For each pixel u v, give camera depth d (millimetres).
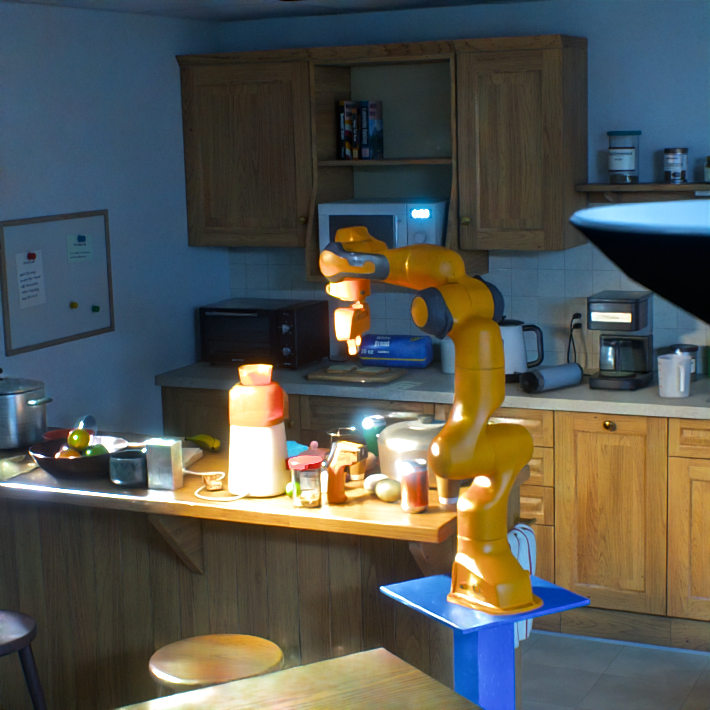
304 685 2281
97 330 5253
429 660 3643
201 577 3904
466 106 5201
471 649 3200
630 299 4968
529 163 5136
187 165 5748
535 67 5067
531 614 3083
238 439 3604
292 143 5539
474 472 3114
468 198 5257
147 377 5594
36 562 4146
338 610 3733
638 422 4861
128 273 5444
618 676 4796
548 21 5356
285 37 5835
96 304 5249
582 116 5275
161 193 5623
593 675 4811
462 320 3115
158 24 5549
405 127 5665
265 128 5571
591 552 5013
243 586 3849
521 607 3095
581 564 5041
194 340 5895
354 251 3434
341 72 5655
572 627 5160
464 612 3101
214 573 3883
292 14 5685
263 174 5608
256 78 5551
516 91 5113
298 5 5268
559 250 5140
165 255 5669
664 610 4931
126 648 4057
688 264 970
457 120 5244
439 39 5552
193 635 3947
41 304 4958
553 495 5038
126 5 5052
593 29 5289
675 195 5240
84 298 5181
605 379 5053
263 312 5650
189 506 3590
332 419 5377
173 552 3930
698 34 5129
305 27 5789
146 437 4365
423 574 3608
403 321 5807
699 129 5183
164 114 5616
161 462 3709
